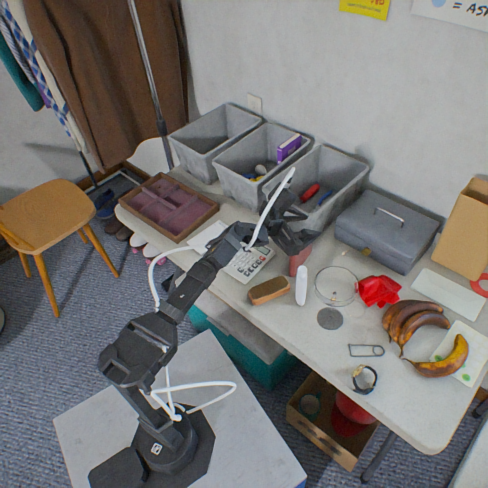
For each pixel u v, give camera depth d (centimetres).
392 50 103.1
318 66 121.4
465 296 108.4
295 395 151.0
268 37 127.8
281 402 165.9
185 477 93.3
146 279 212.2
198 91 170.0
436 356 97.9
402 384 94.1
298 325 105.9
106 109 143.2
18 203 189.9
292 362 170.0
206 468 94.3
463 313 105.1
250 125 150.9
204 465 94.8
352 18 105.3
